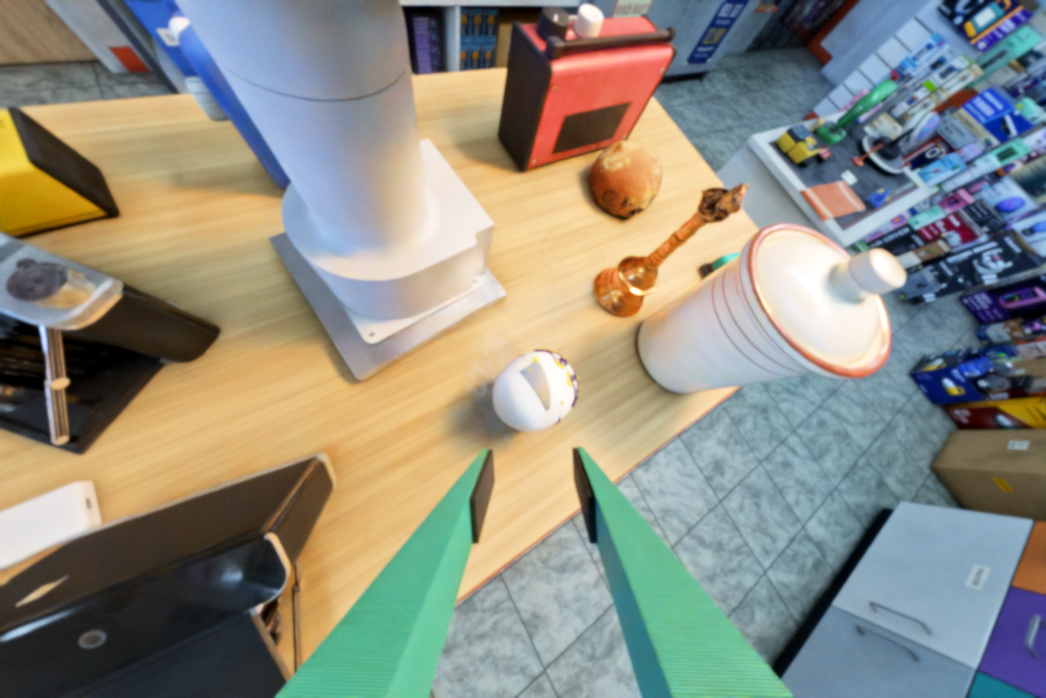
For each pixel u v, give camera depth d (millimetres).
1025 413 1548
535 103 301
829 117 1324
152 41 1203
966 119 1780
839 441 1530
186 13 93
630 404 307
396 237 192
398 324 258
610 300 331
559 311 324
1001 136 1712
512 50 294
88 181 235
